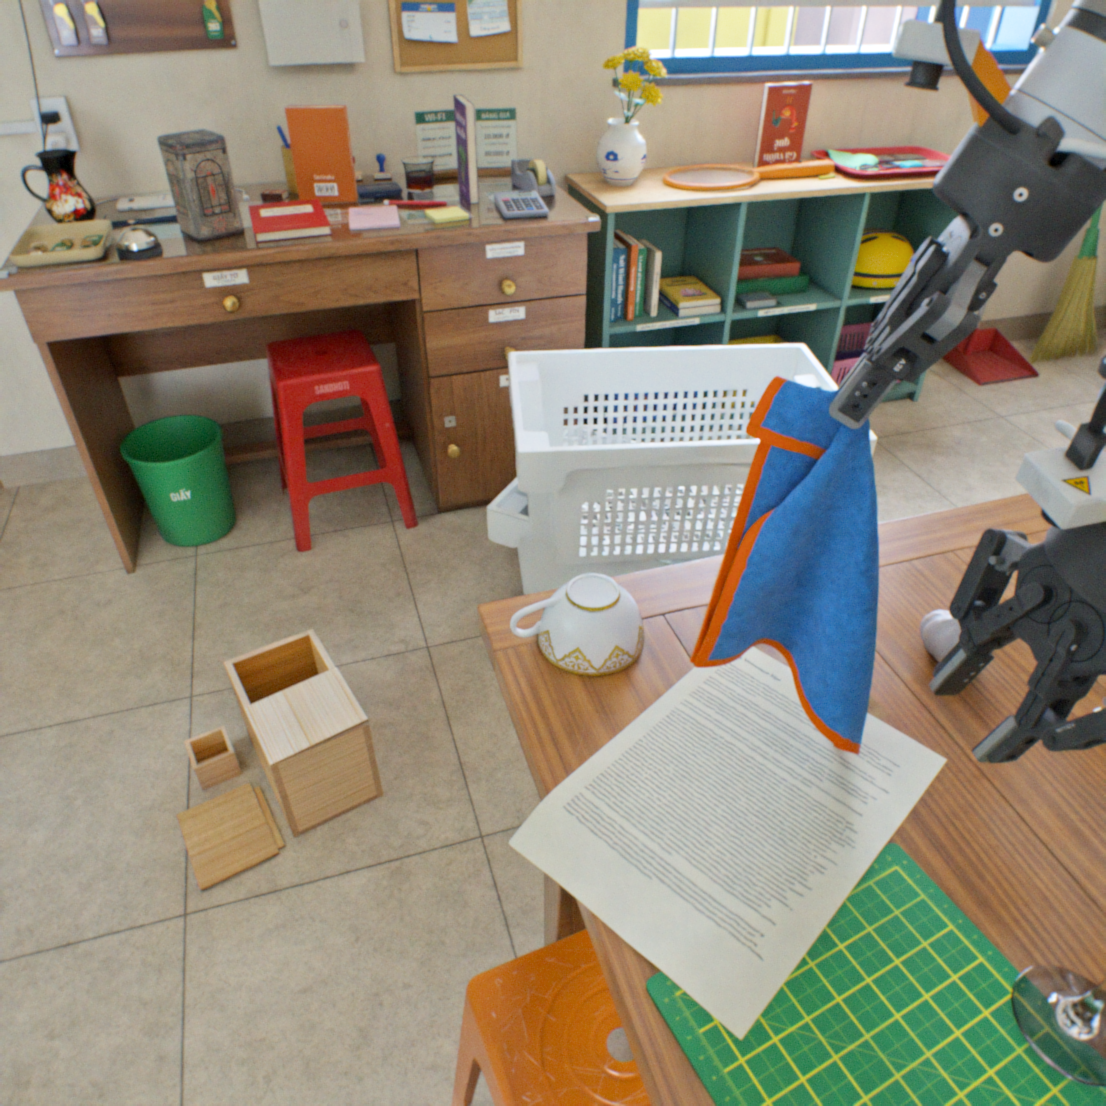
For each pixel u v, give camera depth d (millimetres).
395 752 1601
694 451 1452
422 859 1419
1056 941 545
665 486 1512
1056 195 384
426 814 1491
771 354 1785
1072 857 595
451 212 1805
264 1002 1227
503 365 1978
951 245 434
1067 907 565
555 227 1794
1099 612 411
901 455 2488
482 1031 783
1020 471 366
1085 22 363
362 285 1764
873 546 539
